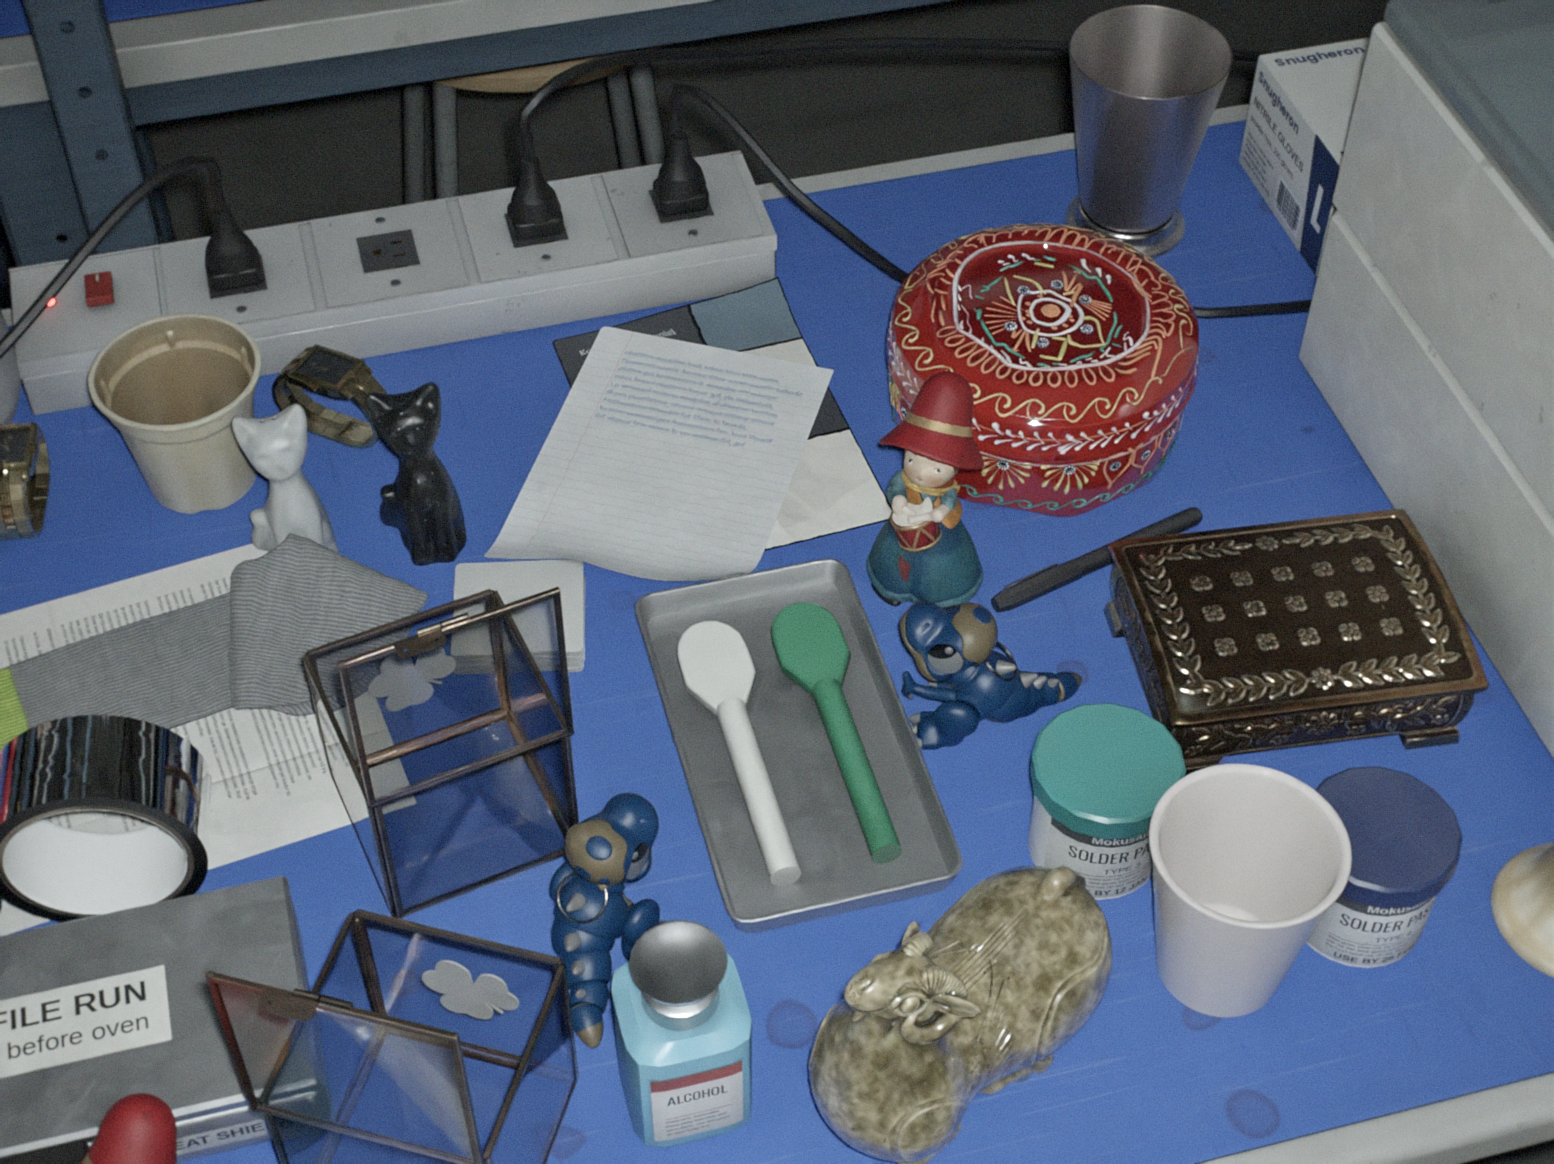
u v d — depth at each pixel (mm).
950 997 922
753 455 1310
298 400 1328
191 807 1051
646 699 1188
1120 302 1274
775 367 1361
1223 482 1299
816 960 1079
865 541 1266
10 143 1608
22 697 1183
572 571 1228
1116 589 1203
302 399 1330
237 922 1040
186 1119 980
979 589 1242
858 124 2942
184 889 1077
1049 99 2981
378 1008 1037
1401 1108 1027
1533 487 1109
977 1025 970
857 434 1324
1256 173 1477
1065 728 1085
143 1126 873
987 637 1120
